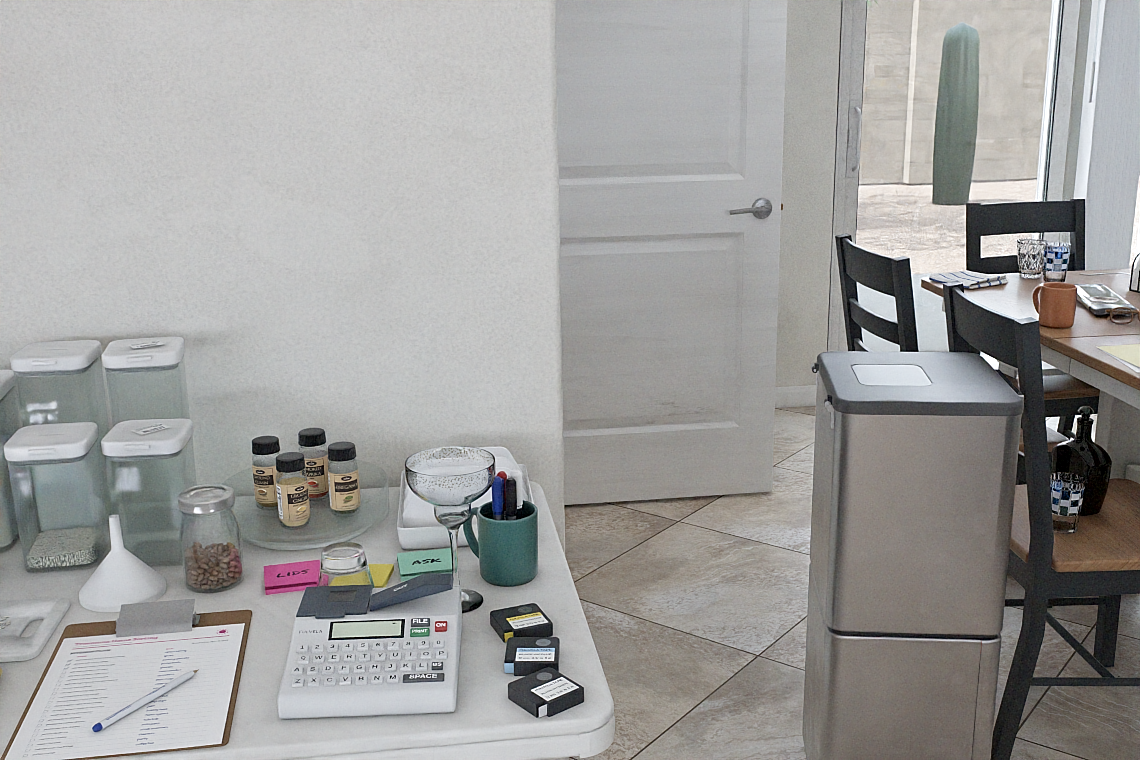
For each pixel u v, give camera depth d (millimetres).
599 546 3606
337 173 1881
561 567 1691
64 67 1788
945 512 2063
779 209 3730
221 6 1795
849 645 2145
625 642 3034
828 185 4698
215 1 1792
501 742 1307
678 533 3690
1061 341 2772
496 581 1630
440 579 1456
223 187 1864
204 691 1374
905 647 2137
